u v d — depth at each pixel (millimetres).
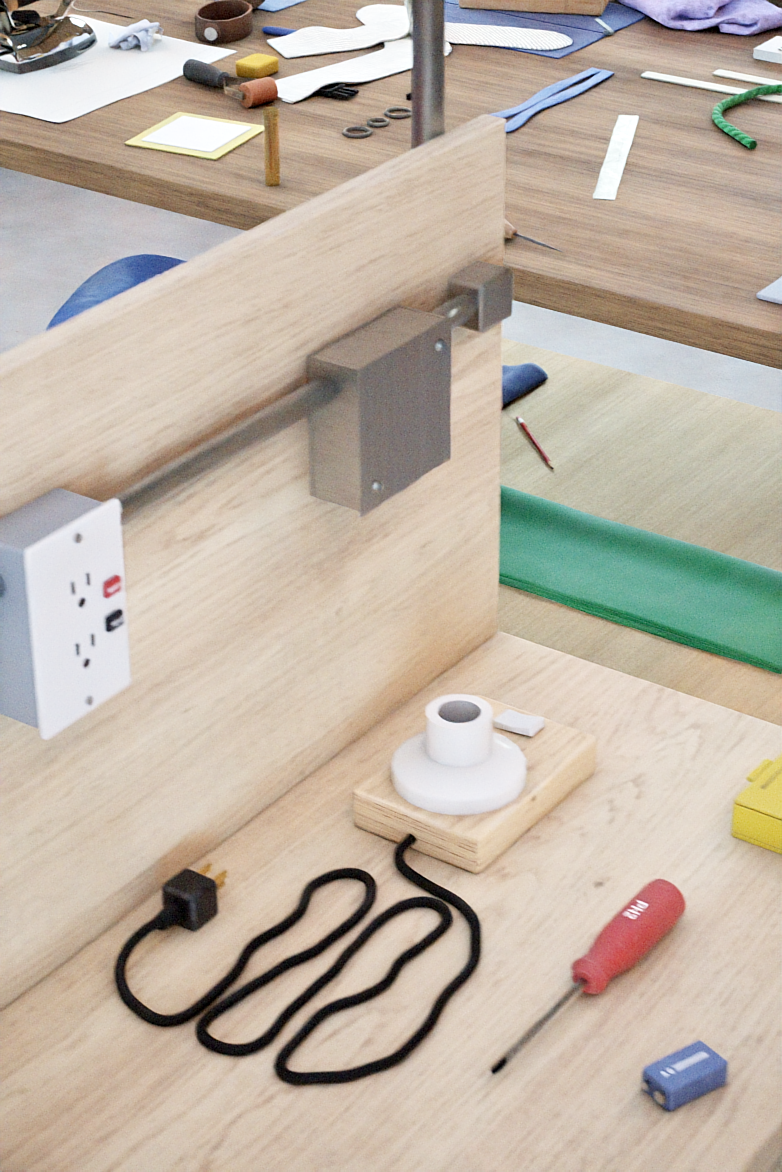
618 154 3135
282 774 1734
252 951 1582
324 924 1613
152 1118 1455
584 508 3578
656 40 3538
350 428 1622
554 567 3414
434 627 1851
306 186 3048
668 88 3357
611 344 4610
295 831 1702
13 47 3412
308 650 1718
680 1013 1534
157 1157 1426
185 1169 1418
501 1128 1446
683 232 2911
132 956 1586
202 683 1624
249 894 1641
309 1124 1450
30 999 1549
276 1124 1450
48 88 3370
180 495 1548
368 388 1610
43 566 1385
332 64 3455
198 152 3145
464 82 3384
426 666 1857
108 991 1556
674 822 1709
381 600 1779
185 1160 1424
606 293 2766
